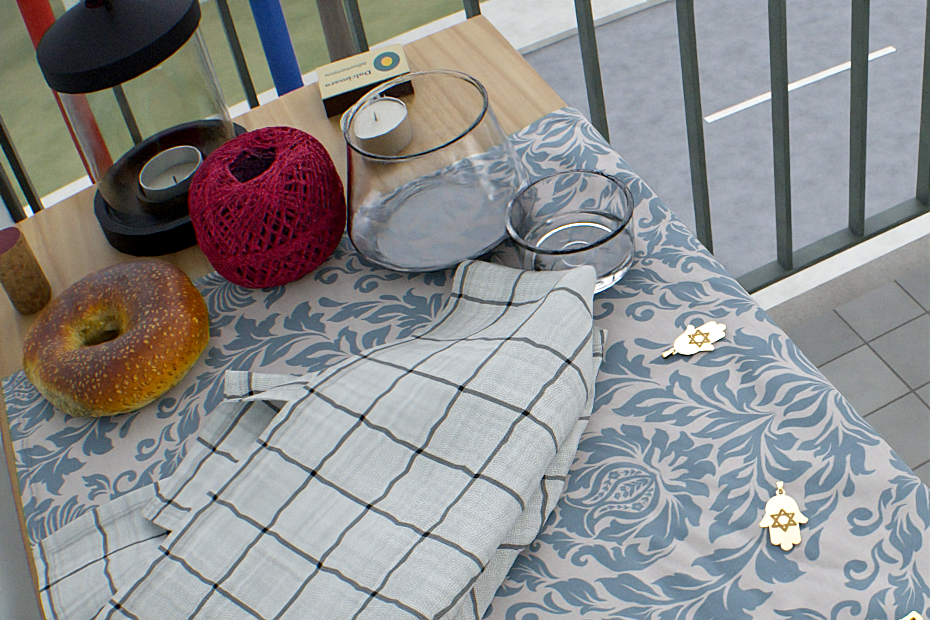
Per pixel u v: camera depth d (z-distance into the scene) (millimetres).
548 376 503
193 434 523
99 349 519
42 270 599
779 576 479
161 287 541
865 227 1653
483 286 563
